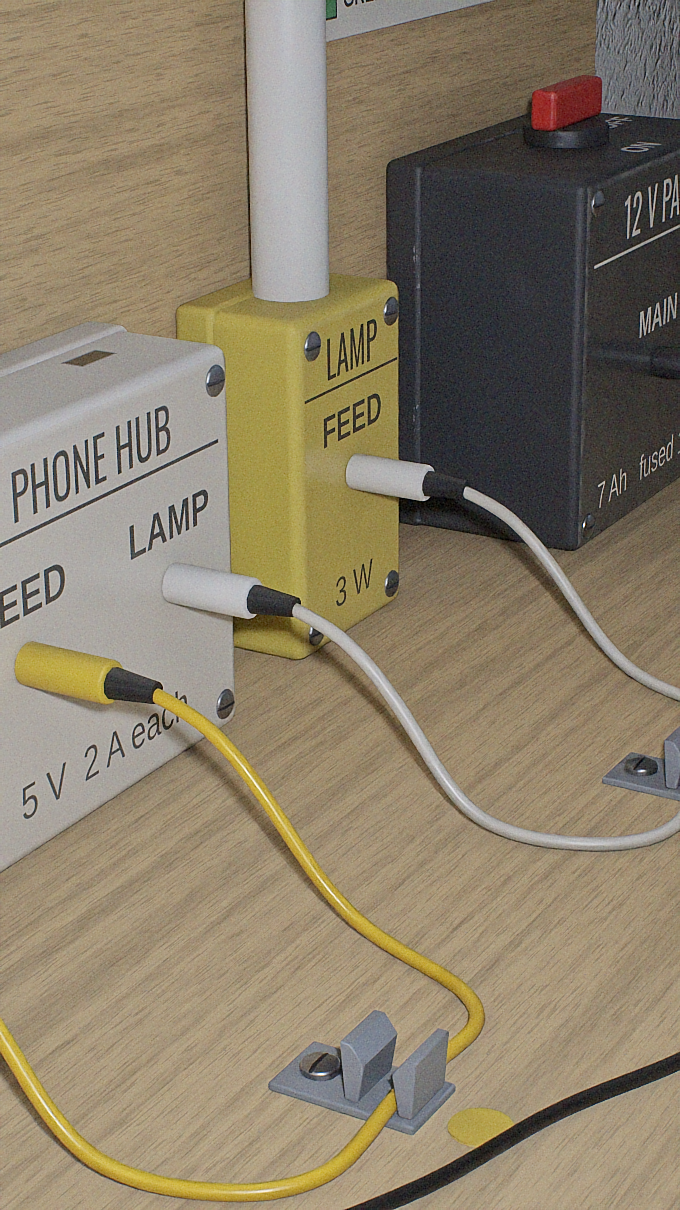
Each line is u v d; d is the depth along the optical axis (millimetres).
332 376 653
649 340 771
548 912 532
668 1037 482
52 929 527
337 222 720
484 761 607
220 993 500
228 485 606
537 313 728
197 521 596
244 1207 430
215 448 597
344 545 676
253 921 529
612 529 773
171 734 603
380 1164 442
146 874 551
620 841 558
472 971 508
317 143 642
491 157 745
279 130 637
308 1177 432
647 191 747
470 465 759
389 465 663
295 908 535
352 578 684
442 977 500
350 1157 437
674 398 799
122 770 586
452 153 750
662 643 681
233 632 676
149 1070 473
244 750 615
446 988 501
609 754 610
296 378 638
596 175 717
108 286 621
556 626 694
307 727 628
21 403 545
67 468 543
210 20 641
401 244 744
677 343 793
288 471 648
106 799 582
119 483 562
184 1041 483
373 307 666
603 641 648
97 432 551
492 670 663
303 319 638
